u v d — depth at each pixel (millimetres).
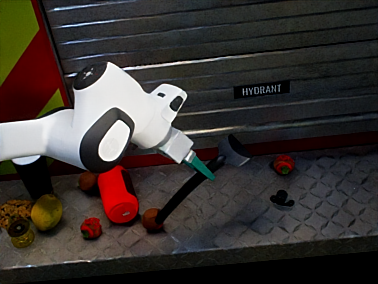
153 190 1360
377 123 1351
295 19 1191
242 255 1223
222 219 1267
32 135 957
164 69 1258
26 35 1170
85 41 1213
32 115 1310
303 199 1284
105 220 1305
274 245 1203
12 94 1269
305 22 1196
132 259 1222
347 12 1183
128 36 1208
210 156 1411
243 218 1263
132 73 1262
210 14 1178
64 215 1331
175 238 1242
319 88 1303
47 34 1179
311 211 1255
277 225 1237
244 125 1303
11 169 1422
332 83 1295
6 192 1413
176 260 1228
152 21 1185
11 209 1341
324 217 1239
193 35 1210
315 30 1213
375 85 1306
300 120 1294
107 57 1241
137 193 1358
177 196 1144
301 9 1176
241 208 1285
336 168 1345
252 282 1784
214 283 1797
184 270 1848
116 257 1222
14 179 1447
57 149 959
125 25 1190
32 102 1285
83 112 912
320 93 1313
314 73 1275
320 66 1263
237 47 1232
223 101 1325
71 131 924
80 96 914
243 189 1329
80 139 903
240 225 1249
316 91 1313
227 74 1271
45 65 1220
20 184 1429
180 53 1239
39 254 1252
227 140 1182
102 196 1284
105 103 916
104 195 1274
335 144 1395
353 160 1359
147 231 1266
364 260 1798
